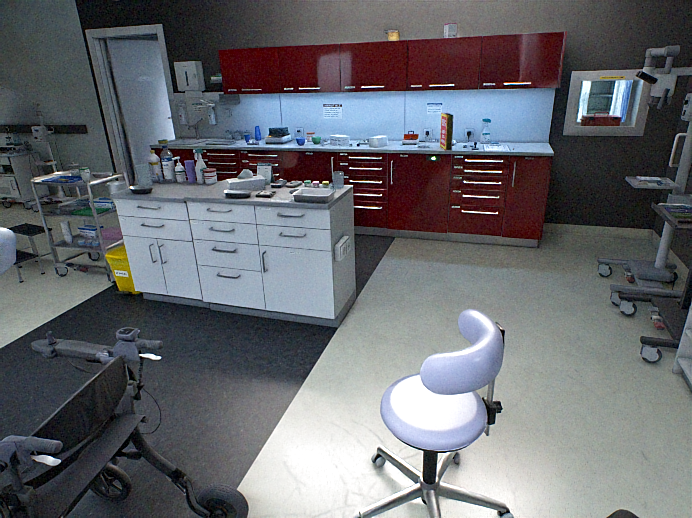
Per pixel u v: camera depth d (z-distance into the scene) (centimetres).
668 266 347.6
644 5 376.9
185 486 171.9
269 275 301.6
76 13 540.3
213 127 539.6
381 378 256.4
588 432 214.1
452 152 413.9
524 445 208.1
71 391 254.6
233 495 167.8
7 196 608.4
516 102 431.7
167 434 221.7
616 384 245.1
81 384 260.2
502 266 392.9
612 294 319.9
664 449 203.3
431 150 419.0
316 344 290.4
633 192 430.2
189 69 508.6
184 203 303.9
